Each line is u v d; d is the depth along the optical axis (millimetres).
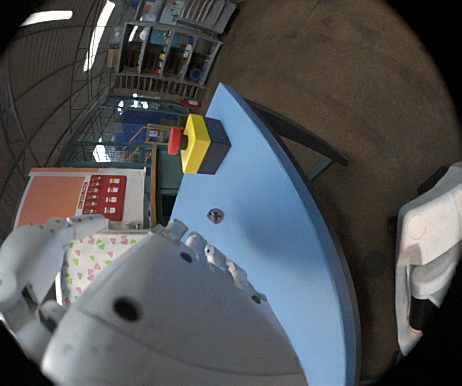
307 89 741
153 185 1090
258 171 147
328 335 52
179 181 1275
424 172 174
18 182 1719
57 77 2195
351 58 385
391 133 321
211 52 2117
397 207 315
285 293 102
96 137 9289
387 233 348
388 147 350
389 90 260
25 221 671
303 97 784
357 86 427
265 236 134
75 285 431
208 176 267
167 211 1505
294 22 623
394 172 332
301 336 72
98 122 9330
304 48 656
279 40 842
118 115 3532
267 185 135
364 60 316
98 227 72
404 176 282
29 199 803
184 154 217
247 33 1239
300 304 85
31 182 894
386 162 370
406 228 147
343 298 61
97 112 8862
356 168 526
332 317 57
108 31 3519
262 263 134
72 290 407
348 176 571
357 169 521
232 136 194
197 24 1446
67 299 357
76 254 524
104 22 2565
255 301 52
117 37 1255
